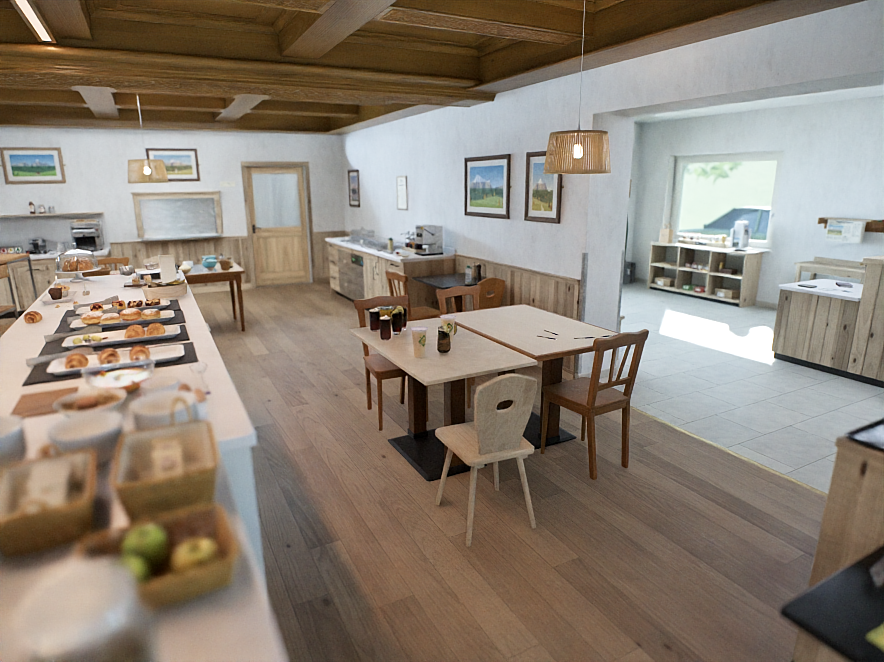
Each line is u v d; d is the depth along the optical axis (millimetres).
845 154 6640
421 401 3752
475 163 5884
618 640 2113
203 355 2246
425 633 2159
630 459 3520
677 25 3211
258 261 9598
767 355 5612
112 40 3777
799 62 2907
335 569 2529
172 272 3676
